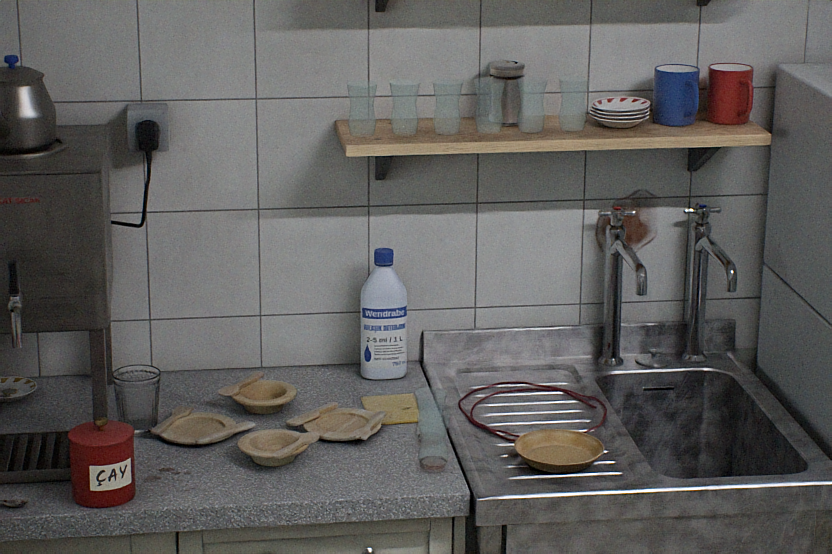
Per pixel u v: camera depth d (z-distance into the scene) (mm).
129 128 3156
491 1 3228
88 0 3135
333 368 3368
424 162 3298
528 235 3365
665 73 3190
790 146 3232
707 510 2885
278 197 3280
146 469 2924
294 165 3267
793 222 3229
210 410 3166
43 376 3325
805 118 3153
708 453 3422
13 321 2870
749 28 3306
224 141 3237
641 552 2898
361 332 3298
